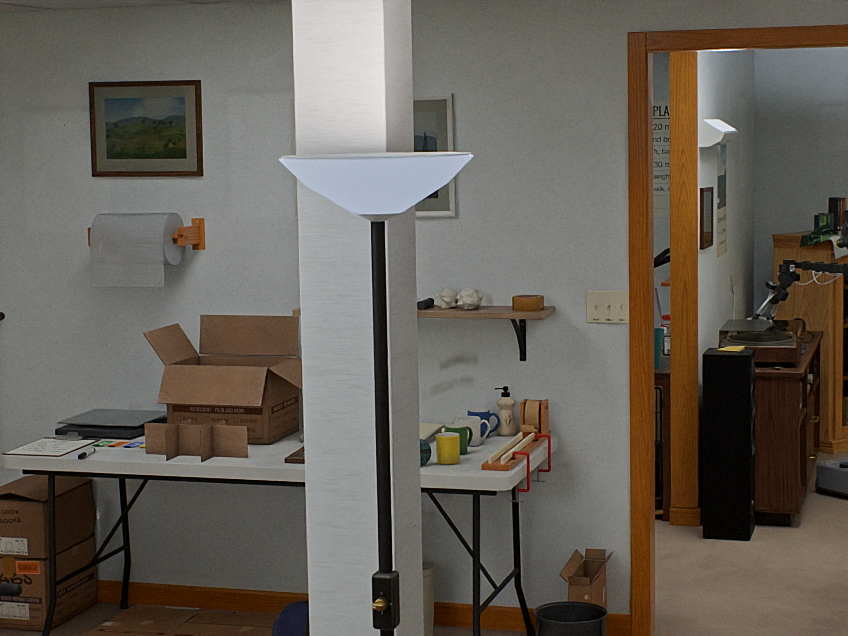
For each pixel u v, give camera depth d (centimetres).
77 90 642.0
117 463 567.7
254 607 643.5
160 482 650.7
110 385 652.3
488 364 606.7
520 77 591.4
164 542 653.2
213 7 622.0
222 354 623.8
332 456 320.6
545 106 589.9
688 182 749.1
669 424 771.4
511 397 605.6
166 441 565.0
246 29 619.2
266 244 626.6
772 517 764.0
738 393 730.9
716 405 734.3
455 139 600.8
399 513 321.5
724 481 737.0
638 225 583.8
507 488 530.1
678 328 757.9
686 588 664.8
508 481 530.1
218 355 624.2
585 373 596.7
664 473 774.7
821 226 938.1
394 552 319.3
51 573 589.8
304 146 315.2
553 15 585.5
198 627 604.1
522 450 561.6
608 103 583.4
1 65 650.2
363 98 310.7
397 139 317.2
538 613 548.7
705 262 783.8
